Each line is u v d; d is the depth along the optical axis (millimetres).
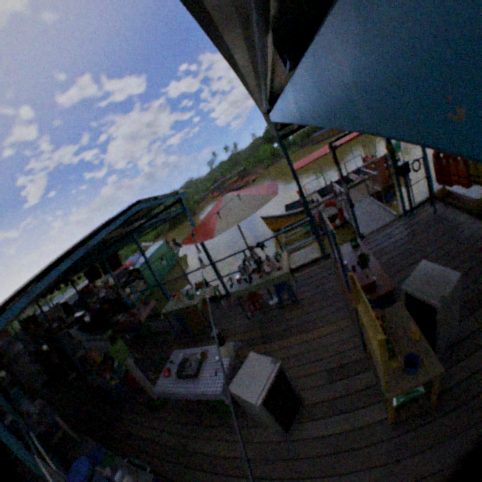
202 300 4127
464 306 1400
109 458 1319
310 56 153
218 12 165
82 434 2176
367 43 71
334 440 1256
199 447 1735
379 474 771
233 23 199
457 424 661
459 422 660
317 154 7260
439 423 783
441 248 2291
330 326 2615
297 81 243
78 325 8088
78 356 4694
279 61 389
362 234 4085
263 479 1197
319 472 1047
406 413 972
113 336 5835
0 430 503
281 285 3536
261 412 1420
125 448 1872
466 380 865
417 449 746
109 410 2701
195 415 2227
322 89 166
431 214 3031
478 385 743
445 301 1122
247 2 140
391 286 1681
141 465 1108
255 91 768
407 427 955
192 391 1917
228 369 2077
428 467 573
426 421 879
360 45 77
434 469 529
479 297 1306
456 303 1184
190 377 2110
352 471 916
